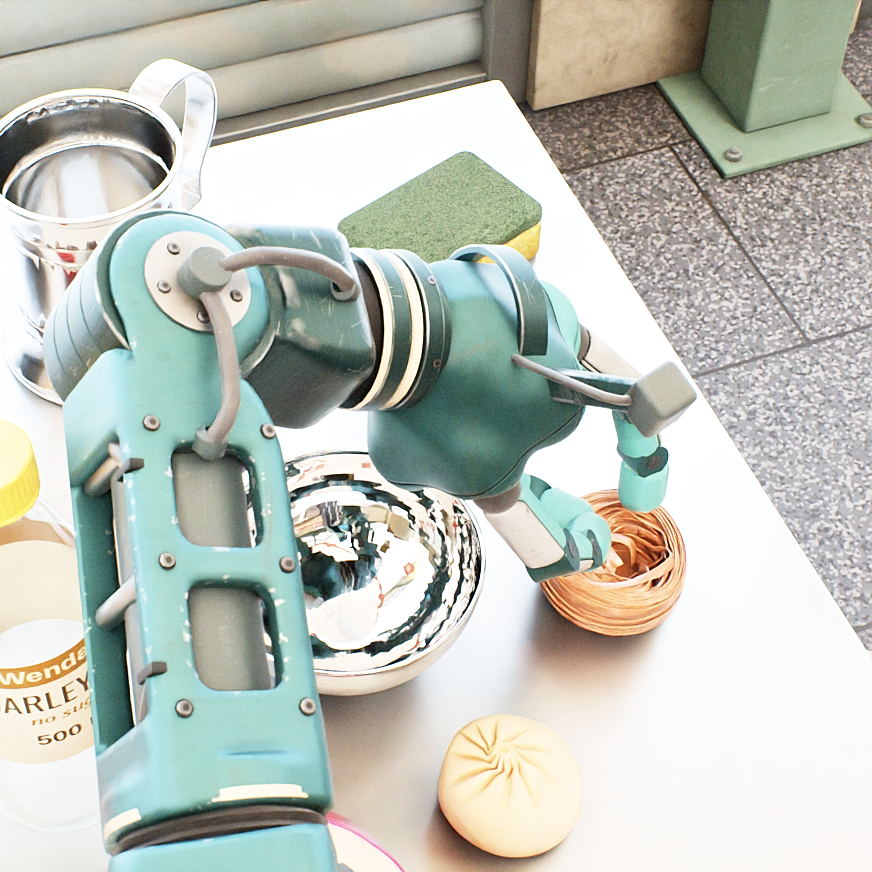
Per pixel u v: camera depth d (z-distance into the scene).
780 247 2.381
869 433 2.174
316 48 2.410
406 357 0.640
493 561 0.834
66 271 0.833
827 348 2.264
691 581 0.828
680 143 2.512
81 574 0.589
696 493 0.862
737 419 2.185
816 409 2.198
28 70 2.254
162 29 2.290
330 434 0.882
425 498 0.805
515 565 0.833
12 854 0.735
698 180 2.463
